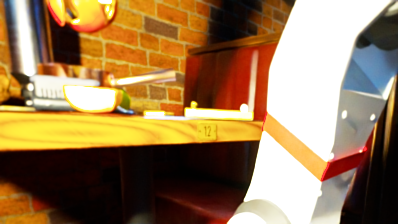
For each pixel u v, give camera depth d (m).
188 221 1.151
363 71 0.426
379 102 0.398
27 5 0.829
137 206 0.635
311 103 0.340
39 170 1.278
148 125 0.399
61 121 0.320
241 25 2.061
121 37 1.456
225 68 1.500
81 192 1.422
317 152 0.360
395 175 2.420
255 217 0.403
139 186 0.629
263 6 2.203
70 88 0.396
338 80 0.301
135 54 1.522
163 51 1.639
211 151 1.591
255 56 1.385
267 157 0.417
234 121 0.525
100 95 0.406
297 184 0.387
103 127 0.354
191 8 1.734
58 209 1.357
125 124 0.374
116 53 1.449
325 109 0.330
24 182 1.243
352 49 0.294
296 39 0.326
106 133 0.358
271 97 0.383
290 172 0.392
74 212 1.412
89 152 1.423
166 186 1.466
